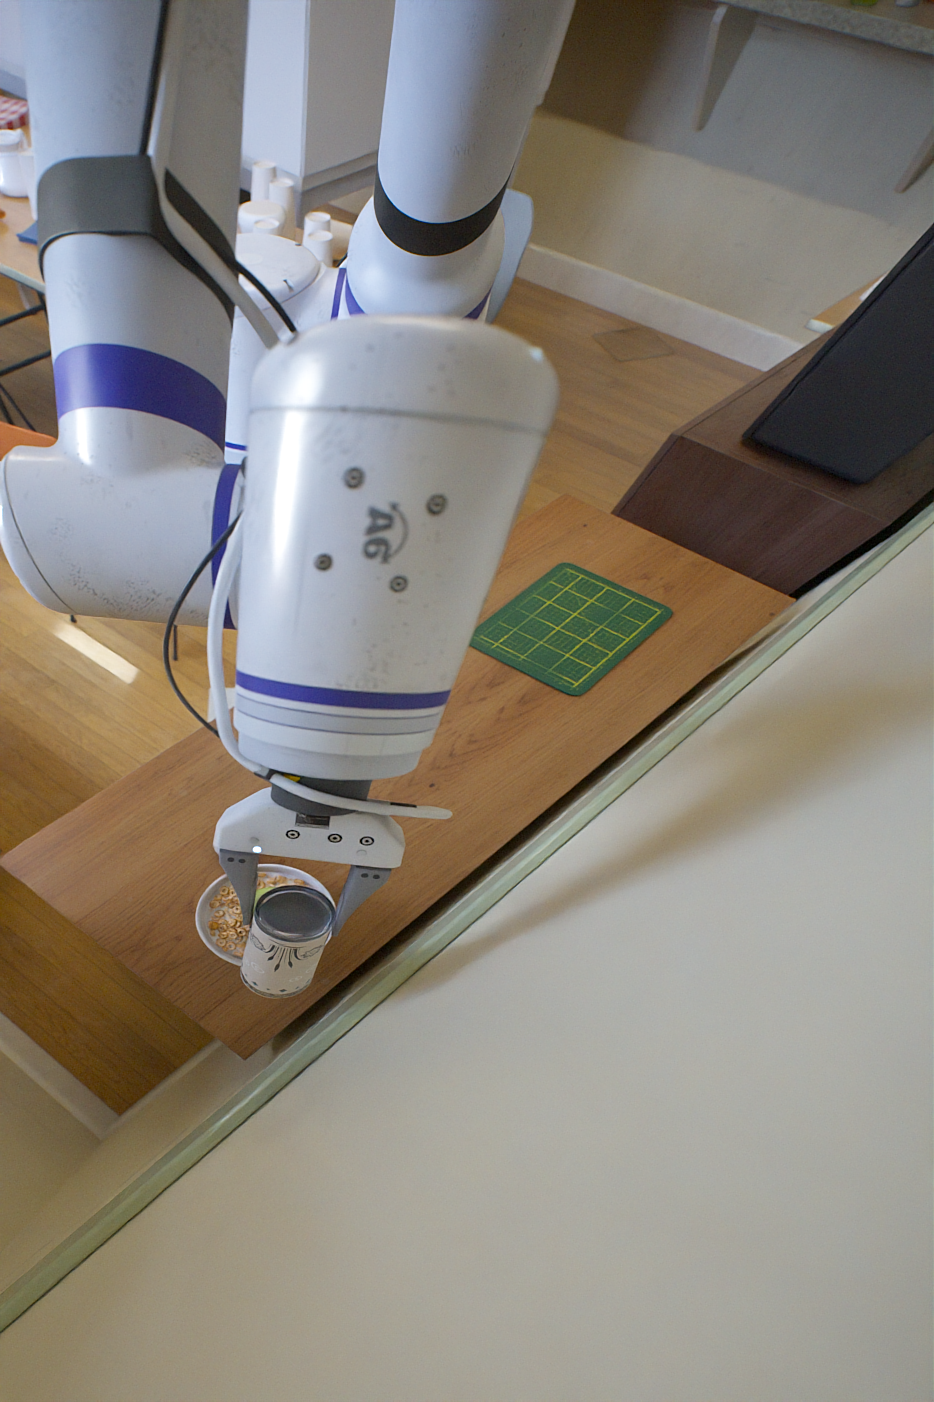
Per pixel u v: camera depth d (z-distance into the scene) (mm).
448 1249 144
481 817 673
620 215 2222
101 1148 1040
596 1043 181
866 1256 81
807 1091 112
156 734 1656
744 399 938
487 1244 136
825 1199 92
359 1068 341
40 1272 392
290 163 1332
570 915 317
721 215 2067
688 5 1747
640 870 301
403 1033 341
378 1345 132
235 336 563
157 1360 198
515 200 1366
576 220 2310
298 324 557
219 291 219
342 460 140
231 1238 248
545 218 2361
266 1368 153
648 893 264
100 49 171
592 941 260
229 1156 370
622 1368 91
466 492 145
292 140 1292
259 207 1218
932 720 217
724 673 809
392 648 175
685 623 786
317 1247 190
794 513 897
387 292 490
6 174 1368
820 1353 75
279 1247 209
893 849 162
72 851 651
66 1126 1119
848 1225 86
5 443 1091
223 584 227
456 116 360
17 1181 877
